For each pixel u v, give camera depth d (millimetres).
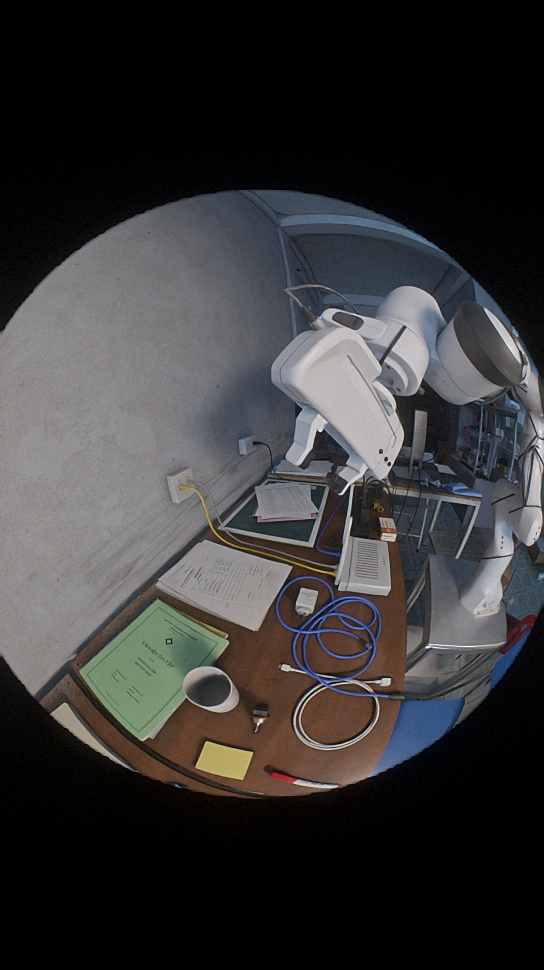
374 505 773
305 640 346
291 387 139
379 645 301
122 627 359
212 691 250
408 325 127
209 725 183
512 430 1345
